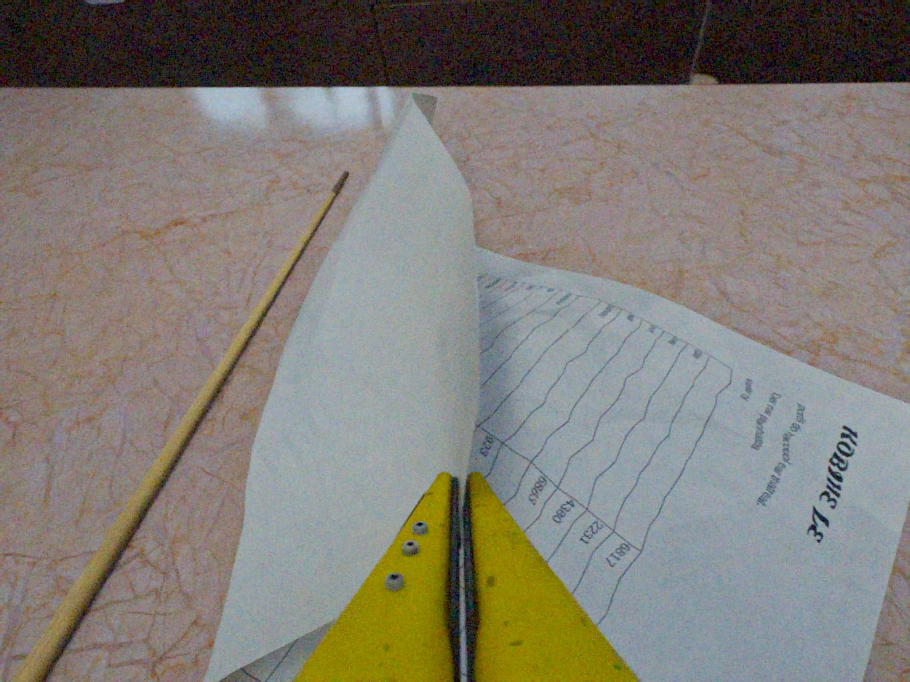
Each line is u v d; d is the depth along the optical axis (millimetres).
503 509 95
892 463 157
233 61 717
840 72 520
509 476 142
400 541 84
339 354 152
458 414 117
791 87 321
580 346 173
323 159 341
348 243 166
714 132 298
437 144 140
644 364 173
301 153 351
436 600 70
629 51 561
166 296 263
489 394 157
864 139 274
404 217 146
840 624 130
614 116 327
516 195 282
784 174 263
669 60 556
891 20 479
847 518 147
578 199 272
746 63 537
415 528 86
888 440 162
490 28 585
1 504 191
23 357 246
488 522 90
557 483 142
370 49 645
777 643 127
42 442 209
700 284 219
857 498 150
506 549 81
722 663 125
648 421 157
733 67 543
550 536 136
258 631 115
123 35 739
